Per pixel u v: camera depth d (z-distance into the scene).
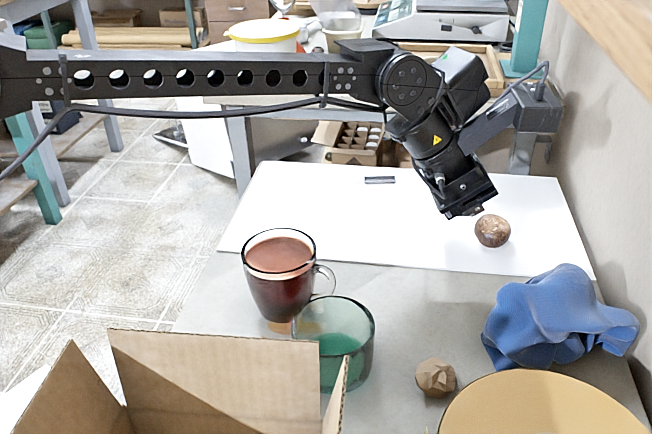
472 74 0.572
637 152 0.591
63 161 2.559
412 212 0.782
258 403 0.374
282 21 0.945
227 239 0.738
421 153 0.608
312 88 0.505
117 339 0.358
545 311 0.497
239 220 0.776
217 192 2.279
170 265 1.877
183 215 2.138
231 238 0.740
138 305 1.711
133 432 0.405
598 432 0.404
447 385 0.509
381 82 0.523
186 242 1.987
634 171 0.596
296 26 0.914
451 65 0.582
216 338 0.349
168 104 3.119
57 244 1.998
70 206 2.217
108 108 0.420
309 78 0.498
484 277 0.663
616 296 0.623
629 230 0.600
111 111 0.421
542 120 0.569
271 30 0.897
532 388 0.441
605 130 0.695
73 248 1.973
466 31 1.078
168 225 2.083
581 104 0.801
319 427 0.381
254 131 2.184
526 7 0.849
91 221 2.120
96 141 2.733
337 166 0.902
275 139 2.262
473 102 0.594
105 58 0.411
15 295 1.761
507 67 0.928
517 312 0.524
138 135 2.777
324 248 0.716
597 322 0.495
